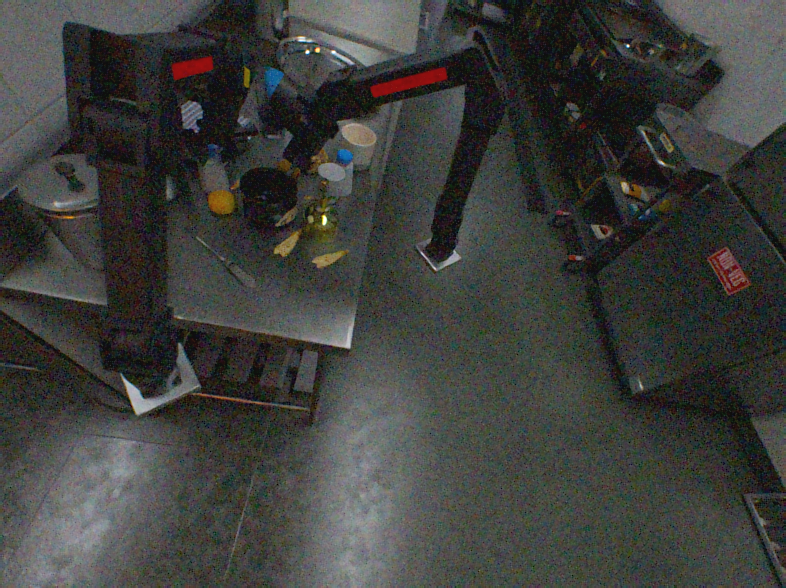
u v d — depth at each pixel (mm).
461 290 1946
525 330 1905
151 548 1059
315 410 1176
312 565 1133
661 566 1408
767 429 1757
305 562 1133
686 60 2361
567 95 3302
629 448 1667
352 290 738
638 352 1696
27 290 574
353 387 1490
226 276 681
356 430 1397
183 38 431
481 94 499
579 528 1408
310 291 710
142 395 510
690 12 2755
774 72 2067
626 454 1645
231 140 664
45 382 1221
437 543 1255
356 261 783
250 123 879
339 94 552
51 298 587
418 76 512
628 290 1832
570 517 1422
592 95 3527
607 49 2473
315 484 1259
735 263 1354
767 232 1295
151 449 1193
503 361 1757
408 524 1264
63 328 762
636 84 2455
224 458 1232
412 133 2704
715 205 1477
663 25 2844
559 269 2259
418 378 1589
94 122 342
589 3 2956
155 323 452
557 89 3321
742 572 1478
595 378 1846
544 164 2962
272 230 771
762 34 2180
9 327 650
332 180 750
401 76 515
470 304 1907
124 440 1188
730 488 1687
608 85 2475
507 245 2259
